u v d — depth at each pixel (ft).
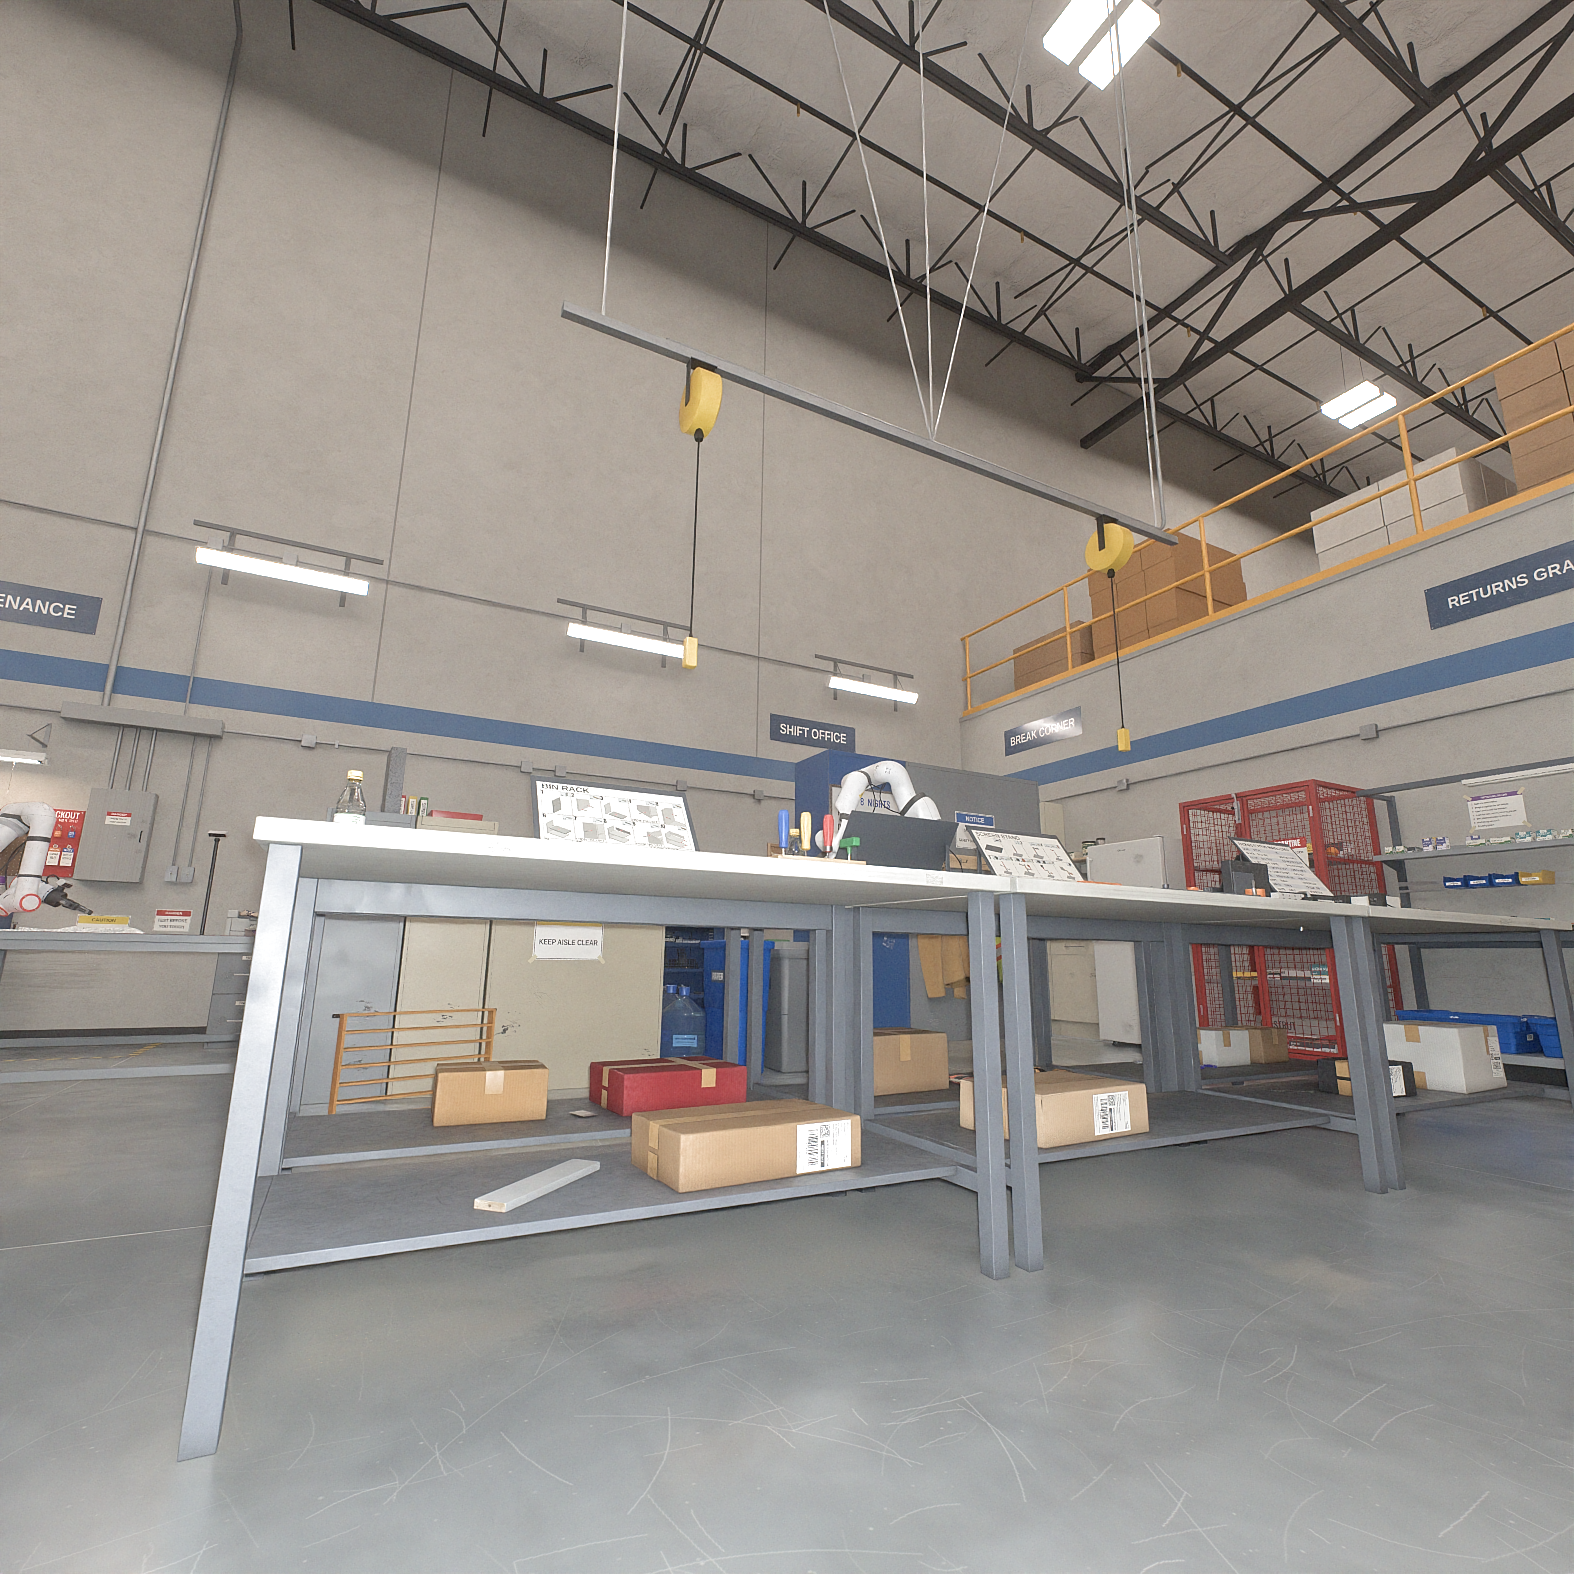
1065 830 26.668
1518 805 16.206
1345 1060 9.735
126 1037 13.149
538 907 6.618
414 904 6.188
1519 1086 10.533
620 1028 13.615
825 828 7.166
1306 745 19.943
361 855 4.442
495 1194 4.919
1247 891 8.527
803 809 17.323
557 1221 4.651
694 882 5.744
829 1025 7.739
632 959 13.925
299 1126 6.961
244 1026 3.800
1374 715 18.743
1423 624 18.056
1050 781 27.495
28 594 18.982
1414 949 17.262
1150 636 26.234
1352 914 8.164
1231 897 7.287
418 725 22.543
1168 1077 9.862
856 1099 7.762
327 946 11.827
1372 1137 7.861
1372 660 18.911
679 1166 5.208
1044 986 12.291
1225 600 26.746
